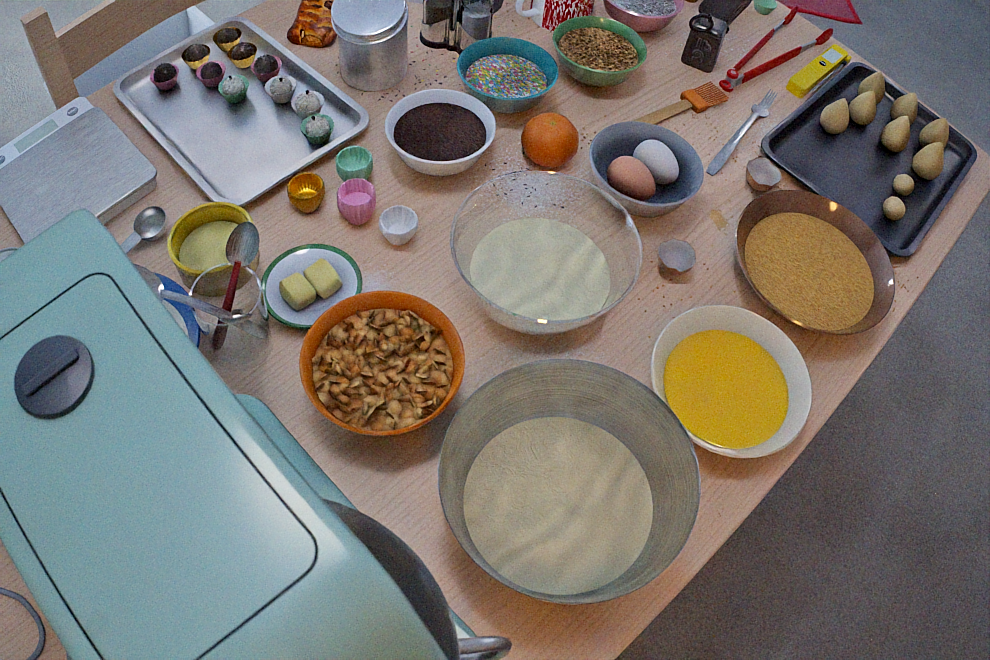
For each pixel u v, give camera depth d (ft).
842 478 4.976
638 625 2.028
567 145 2.755
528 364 2.075
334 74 3.070
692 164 2.736
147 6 3.033
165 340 1.101
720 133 3.062
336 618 0.932
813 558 4.664
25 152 2.658
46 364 1.046
